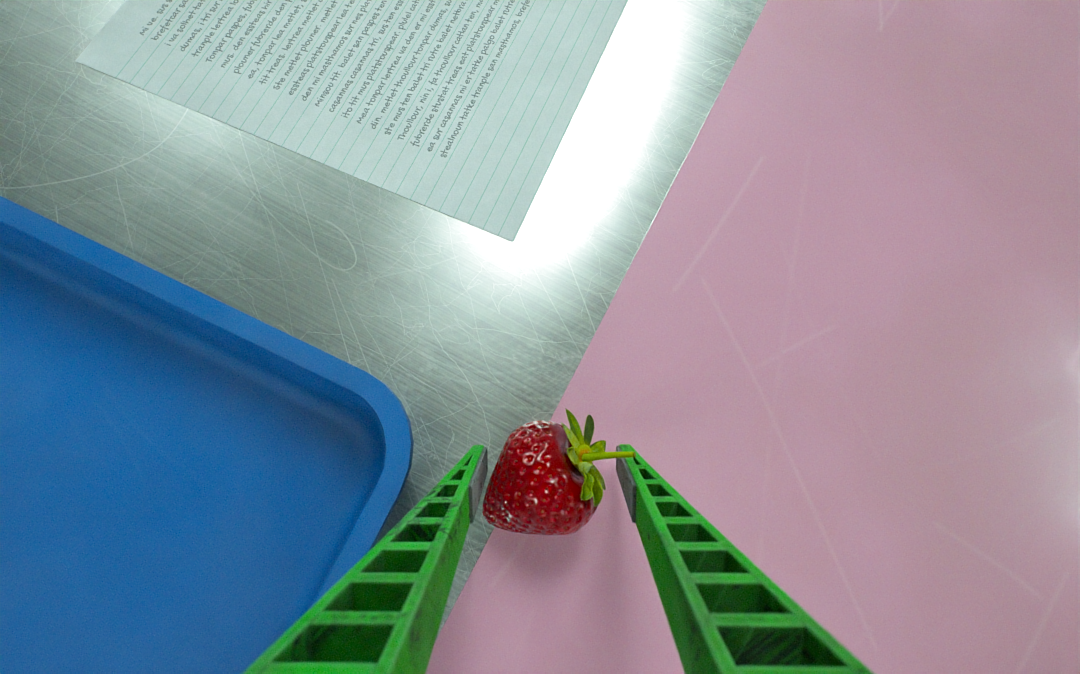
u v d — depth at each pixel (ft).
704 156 0.662
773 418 0.578
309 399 0.550
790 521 0.551
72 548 0.505
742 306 0.611
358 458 0.541
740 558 0.299
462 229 0.627
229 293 0.590
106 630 0.489
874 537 0.551
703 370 0.588
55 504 0.514
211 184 0.623
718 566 0.312
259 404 0.550
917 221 0.655
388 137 0.653
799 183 0.660
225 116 0.647
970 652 0.527
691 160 0.659
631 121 0.681
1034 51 0.739
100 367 0.551
